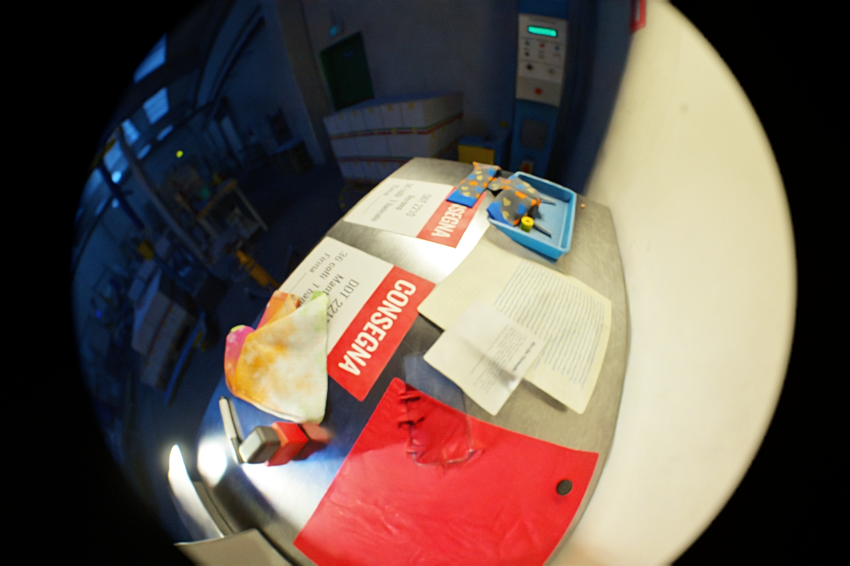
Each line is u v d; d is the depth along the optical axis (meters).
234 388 0.197
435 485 0.169
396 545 0.115
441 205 0.447
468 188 0.470
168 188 2.241
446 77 1.629
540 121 0.963
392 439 0.206
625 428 0.149
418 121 1.193
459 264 0.347
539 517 0.122
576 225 0.385
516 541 0.105
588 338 0.226
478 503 0.149
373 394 0.241
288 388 0.225
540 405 0.211
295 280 0.364
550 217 0.399
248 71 1.795
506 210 0.383
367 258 0.375
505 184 0.417
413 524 0.136
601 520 0.075
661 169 0.180
